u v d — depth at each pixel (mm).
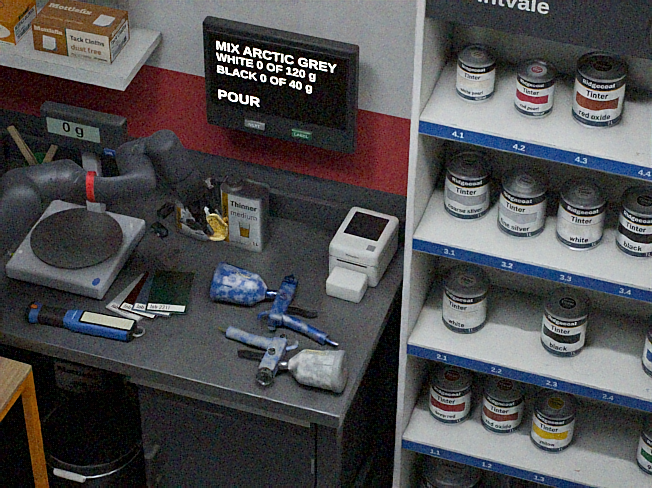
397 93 4132
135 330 4113
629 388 4095
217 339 4126
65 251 4272
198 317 4184
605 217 4046
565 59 3880
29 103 4550
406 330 4190
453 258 3995
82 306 4211
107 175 4582
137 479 4660
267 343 4065
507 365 4152
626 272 3899
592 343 4211
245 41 4005
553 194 4110
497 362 4159
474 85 3782
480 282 4181
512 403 4366
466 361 4187
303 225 4451
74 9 4160
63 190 3739
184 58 4281
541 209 3945
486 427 4448
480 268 4217
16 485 4758
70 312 4143
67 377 4782
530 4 3500
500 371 4169
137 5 4225
